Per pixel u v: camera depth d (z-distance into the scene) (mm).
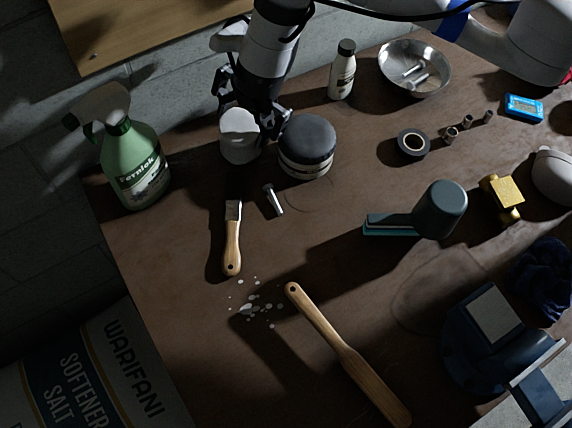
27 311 1117
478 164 840
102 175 815
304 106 889
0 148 668
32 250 927
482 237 775
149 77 727
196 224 776
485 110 899
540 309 719
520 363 568
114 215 780
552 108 911
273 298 723
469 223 786
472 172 832
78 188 854
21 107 632
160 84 753
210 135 855
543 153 815
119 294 1325
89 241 1020
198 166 825
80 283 1151
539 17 461
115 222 775
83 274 1123
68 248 996
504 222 758
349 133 863
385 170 829
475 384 651
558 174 773
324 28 847
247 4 680
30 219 845
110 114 592
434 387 665
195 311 712
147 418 1111
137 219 778
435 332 703
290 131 775
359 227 779
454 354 669
